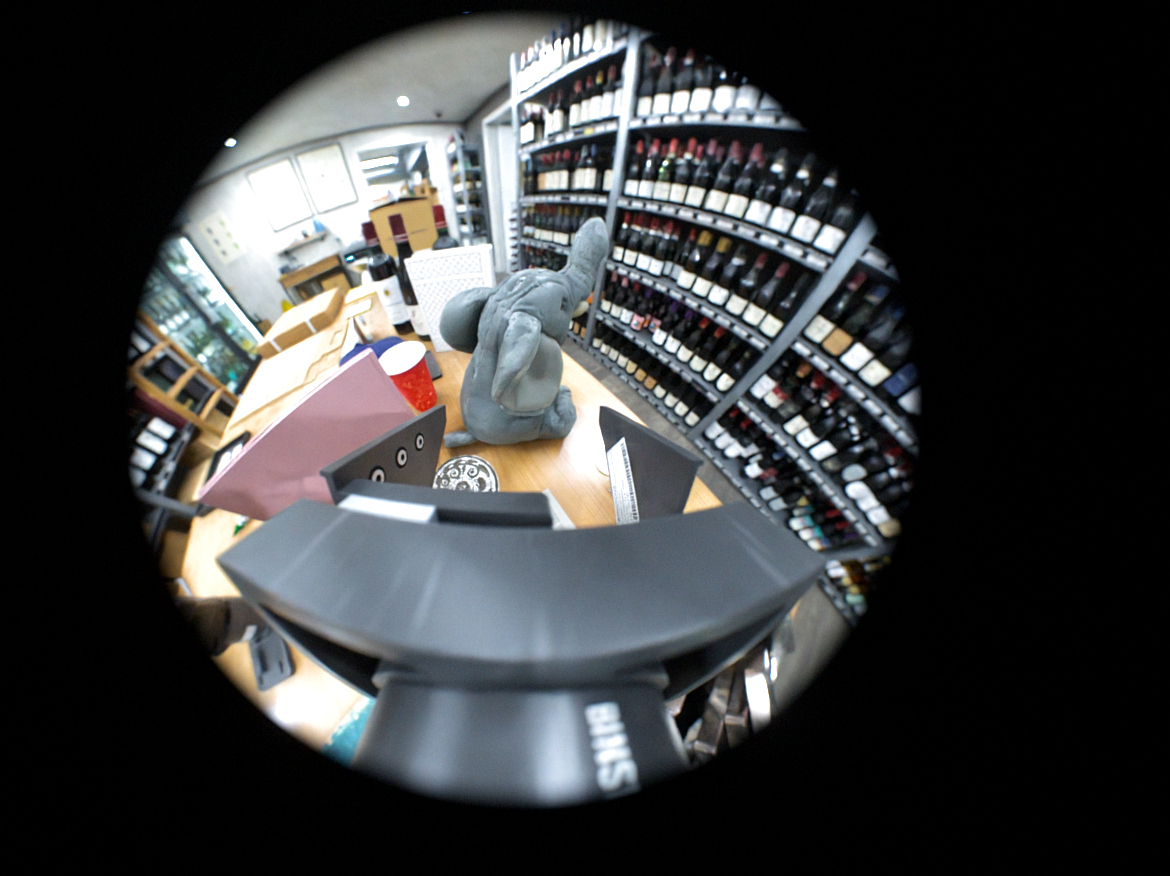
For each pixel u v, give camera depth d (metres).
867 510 0.306
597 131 0.616
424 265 0.305
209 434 0.750
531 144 0.933
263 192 1.038
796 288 0.411
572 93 0.604
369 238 0.329
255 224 1.195
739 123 0.245
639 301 1.153
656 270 0.878
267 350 0.539
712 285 0.704
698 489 0.249
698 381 0.930
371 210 0.378
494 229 2.544
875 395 0.263
